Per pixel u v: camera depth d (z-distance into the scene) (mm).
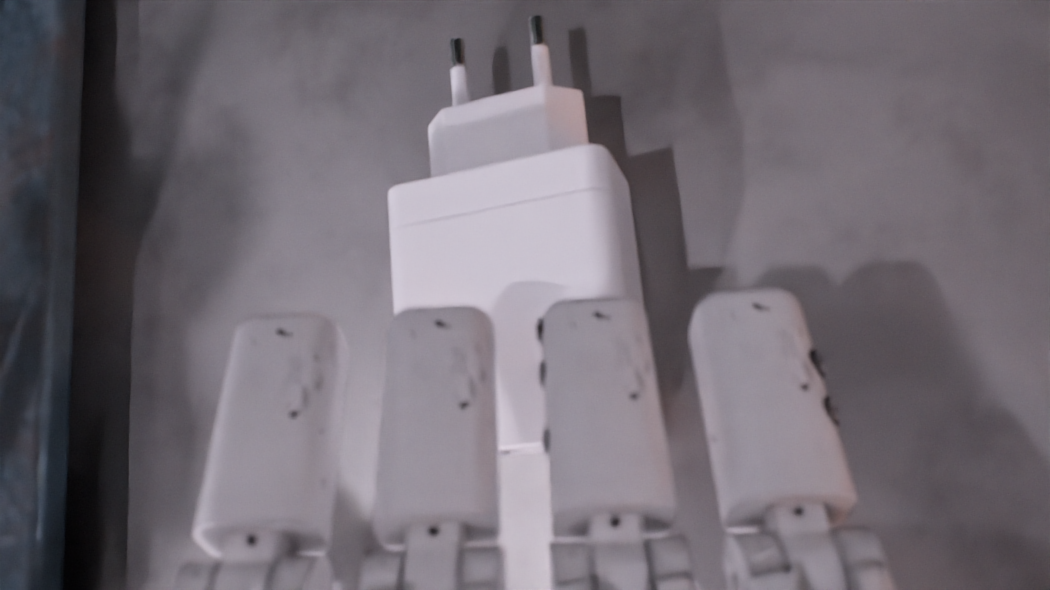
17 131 218
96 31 238
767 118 169
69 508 208
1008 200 151
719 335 99
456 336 99
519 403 144
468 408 94
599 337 99
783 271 162
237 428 93
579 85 184
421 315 102
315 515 89
